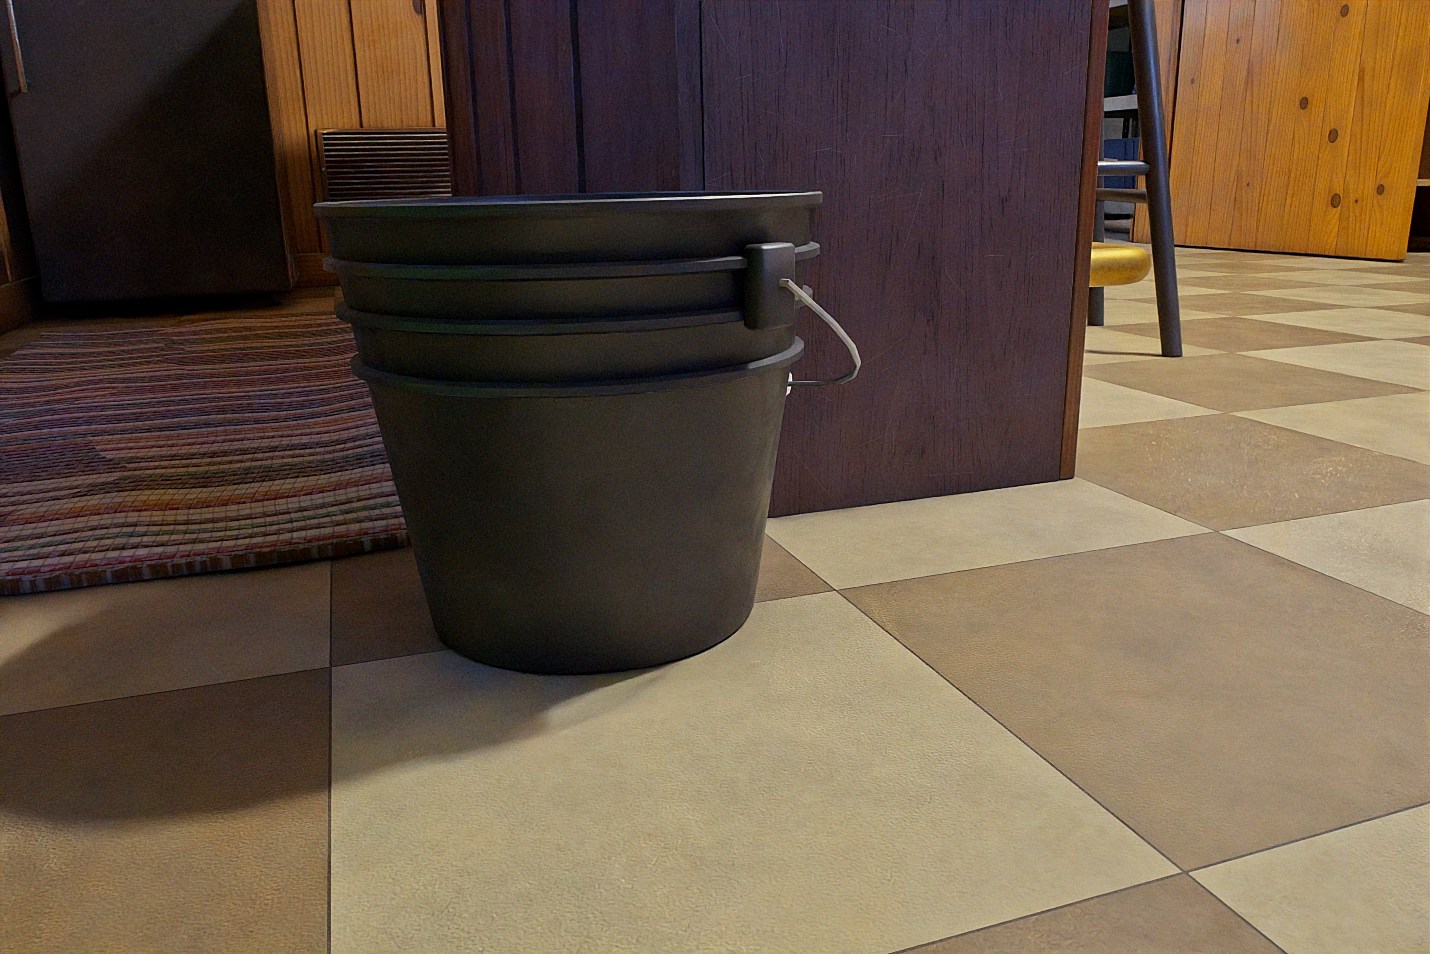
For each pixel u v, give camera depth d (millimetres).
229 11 2102
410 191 2796
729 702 531
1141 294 2233
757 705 527
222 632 627
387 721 519
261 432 1115
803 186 757
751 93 728
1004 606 641
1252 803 436
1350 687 531
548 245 467
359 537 761
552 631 551
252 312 2250
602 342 488
